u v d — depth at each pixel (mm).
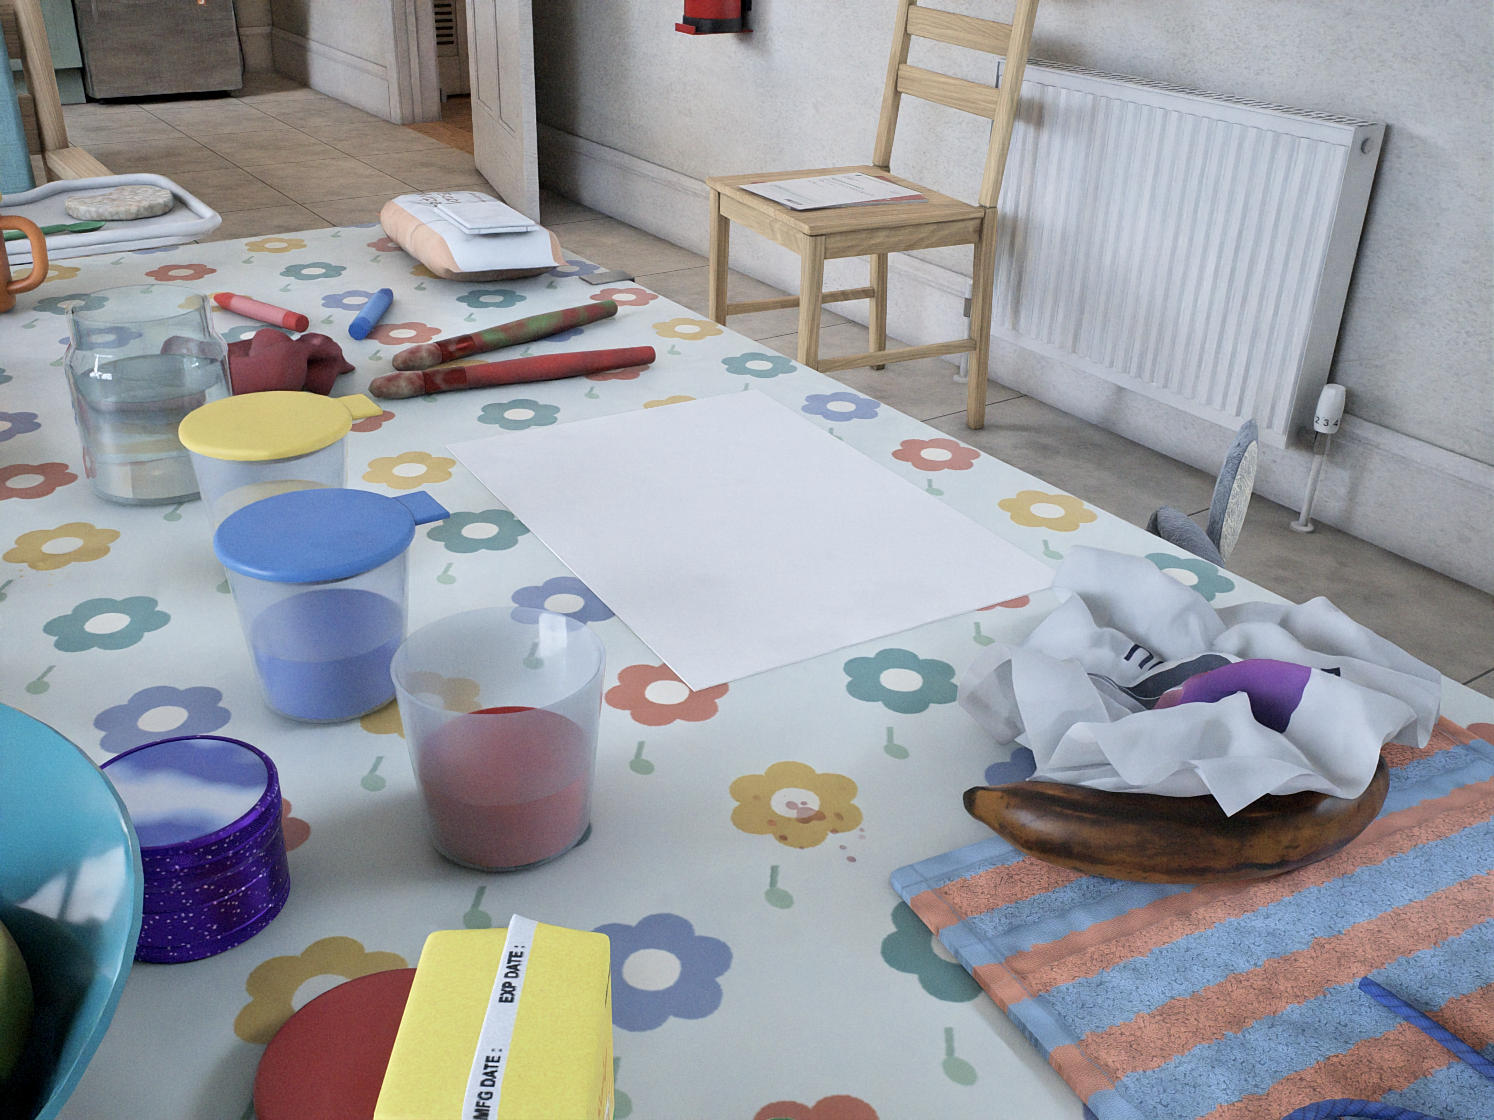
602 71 4265
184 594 652
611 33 4171
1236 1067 413
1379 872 495
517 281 1116
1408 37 2230
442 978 298
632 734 563
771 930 465
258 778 456
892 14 3175
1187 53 2569
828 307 3592
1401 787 540
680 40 3886
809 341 2614
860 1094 405
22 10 1508
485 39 4479
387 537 544
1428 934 467
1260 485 2639
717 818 517
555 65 4492
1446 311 2286
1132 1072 410
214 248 1174
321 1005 416
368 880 480
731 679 600
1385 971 451
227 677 591
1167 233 2557
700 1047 419
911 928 468
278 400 668
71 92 5759
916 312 3319
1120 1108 399
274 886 458
